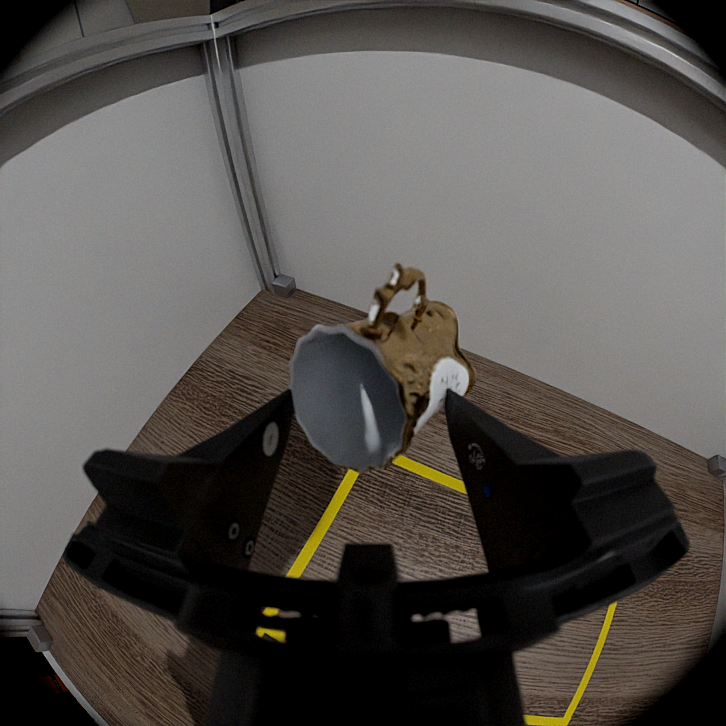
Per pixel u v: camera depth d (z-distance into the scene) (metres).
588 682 0.172
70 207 0.213
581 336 0.383
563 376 0.461
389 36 0.201
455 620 0.280
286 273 0.626
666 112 0.119
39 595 0.208
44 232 0.194
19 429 0.214
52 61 0.082
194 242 0.426
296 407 0.127
